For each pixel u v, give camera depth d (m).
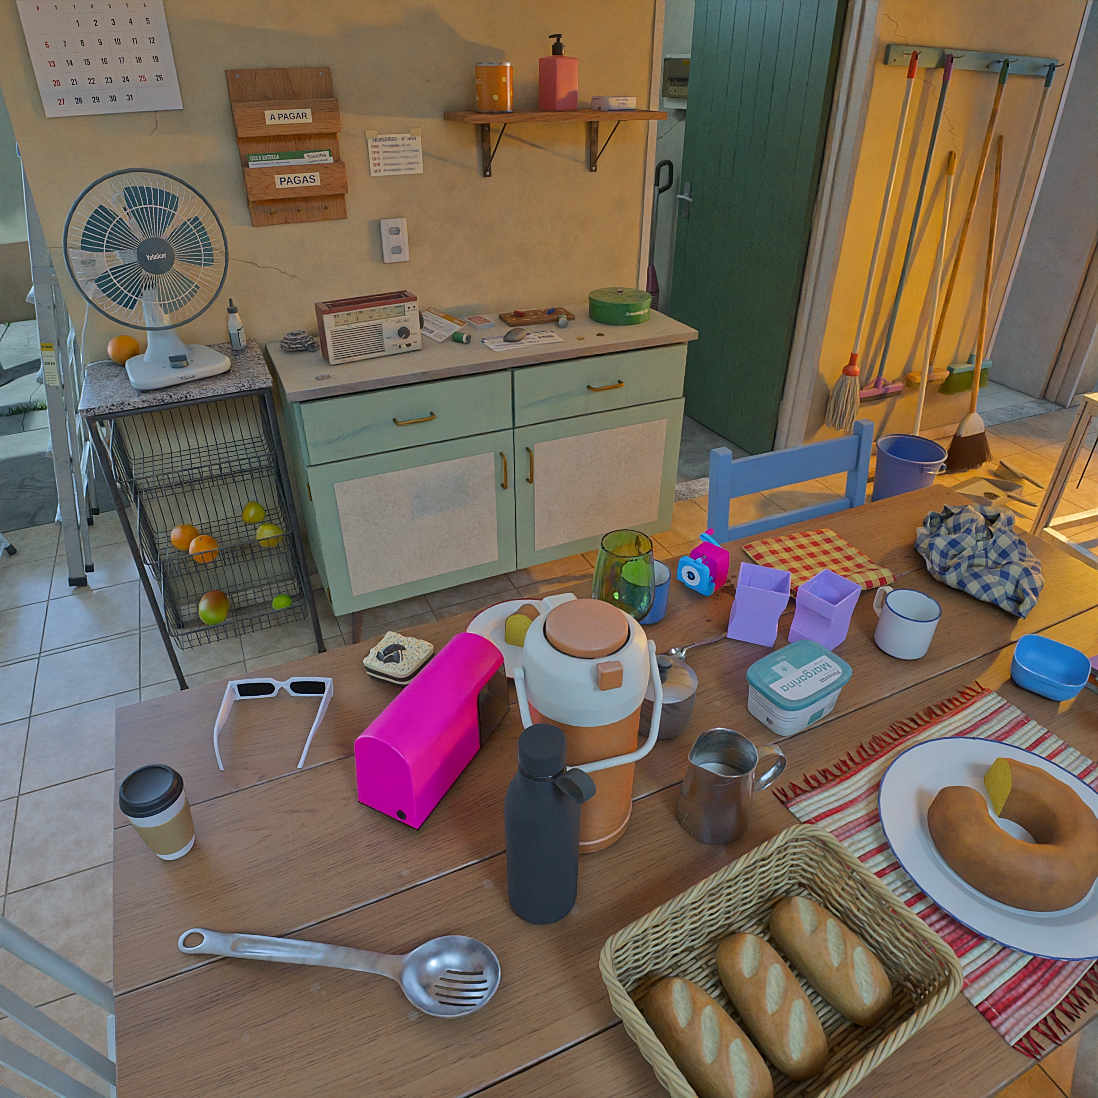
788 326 3.014
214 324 1.986
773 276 3.002
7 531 2.853
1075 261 3.668
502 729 0.991
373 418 1.886
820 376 3.042
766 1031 0.634
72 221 1.729
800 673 0.989
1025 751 0.926
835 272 2.794
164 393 1.699
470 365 1.915
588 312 2.312
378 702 1.031
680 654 1.108
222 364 1.781
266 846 0.837
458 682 0.889
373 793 0.854
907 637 1.077
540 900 0.731
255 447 2.084
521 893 0.736
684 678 0.955
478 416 2.010
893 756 0.946
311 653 2.268
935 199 2.825
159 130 1.712
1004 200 2.983
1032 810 0.832
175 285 1.696
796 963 0.707
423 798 0.841
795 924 0.709
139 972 0.712
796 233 2.833
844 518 1.451
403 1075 0.642
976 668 1.089
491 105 1.846
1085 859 0.745
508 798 0.688
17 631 2.339
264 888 0.793
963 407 3.556
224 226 1.877
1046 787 0.823
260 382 1.768
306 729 0.988
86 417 1.645
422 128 1.957
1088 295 3.682
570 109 1.975
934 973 0.663
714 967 0.717
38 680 2.152
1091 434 3.663
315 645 2.299
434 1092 0.631
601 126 2.153
